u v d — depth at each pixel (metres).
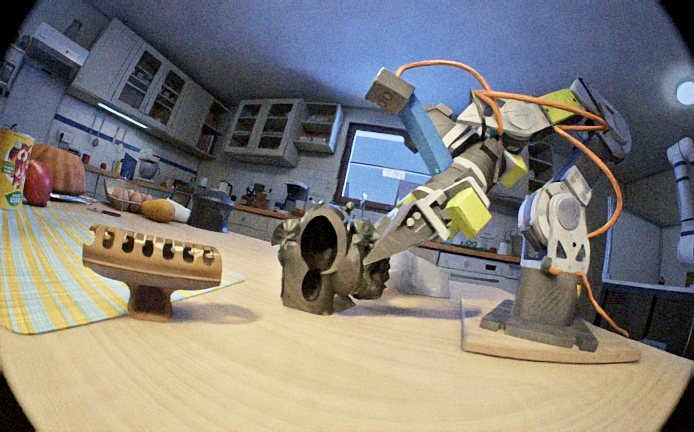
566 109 0.140
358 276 0.197
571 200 0.176
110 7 0.629
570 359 0.107
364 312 0.233
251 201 2.041
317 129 2.446
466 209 0.152
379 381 0.106
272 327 0.150
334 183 2.411
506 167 0.238
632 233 0.964
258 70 1.966
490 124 0.214
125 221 0.343
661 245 0.791
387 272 0.213
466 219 0.152
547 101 0.150
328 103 2.286
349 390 0.094
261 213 1.845
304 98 2.466
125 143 1.578
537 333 0.143
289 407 0.073
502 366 0.123
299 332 0.154
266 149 2.236
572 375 0.088
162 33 1.226
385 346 0.155
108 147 1.382
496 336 0.161
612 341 0.104
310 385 0.093
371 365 0.124
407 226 0.183
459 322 0.235
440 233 0.182
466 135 0.236
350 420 0.071
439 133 0.243
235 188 2.612
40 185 0.128
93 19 0.585
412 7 1.017
